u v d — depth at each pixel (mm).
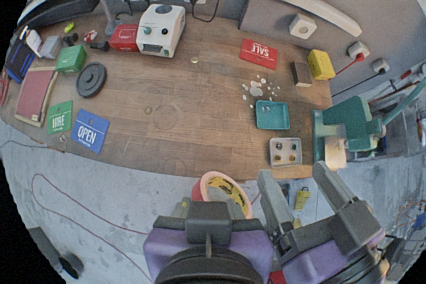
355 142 393
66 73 392
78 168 1022
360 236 63
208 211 103
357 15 417
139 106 445
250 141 495
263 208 148
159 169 412
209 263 59
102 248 849
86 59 432
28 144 810
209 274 51
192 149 450
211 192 1288
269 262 82
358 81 867
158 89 473
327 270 61
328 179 158
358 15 415
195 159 444
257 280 54
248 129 504
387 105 1163
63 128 350
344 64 734
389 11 326
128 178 1149
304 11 477
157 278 51
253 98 537
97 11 479
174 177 1253
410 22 303
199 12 588
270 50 613
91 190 1009
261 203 154
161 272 55
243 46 586
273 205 127
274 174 483
